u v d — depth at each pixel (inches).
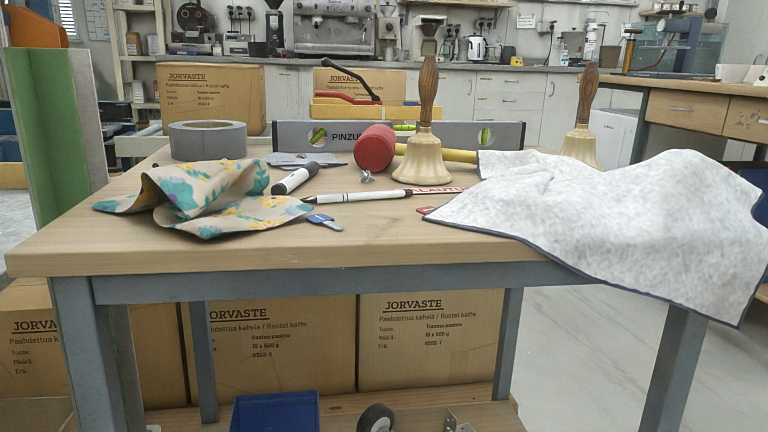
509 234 17.77
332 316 45.26
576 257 17.98
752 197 20.56
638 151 89.46
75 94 22.21
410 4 154.17
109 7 136.80
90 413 18.18
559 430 52.41
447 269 18.67
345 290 18.31
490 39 145.99
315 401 35.71
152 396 44.82
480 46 155.22
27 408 33.60
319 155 30.08
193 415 44.94
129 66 151.44
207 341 36.59
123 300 17.13
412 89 144.44
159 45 141.74
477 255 17.60
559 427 52.84
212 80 77.93
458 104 147.95
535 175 20.97
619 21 171.61
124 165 94.22
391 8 149.48
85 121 24.67
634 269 18.57
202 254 16.05
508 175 23.97
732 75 70.38
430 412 40.74
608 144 99.30
